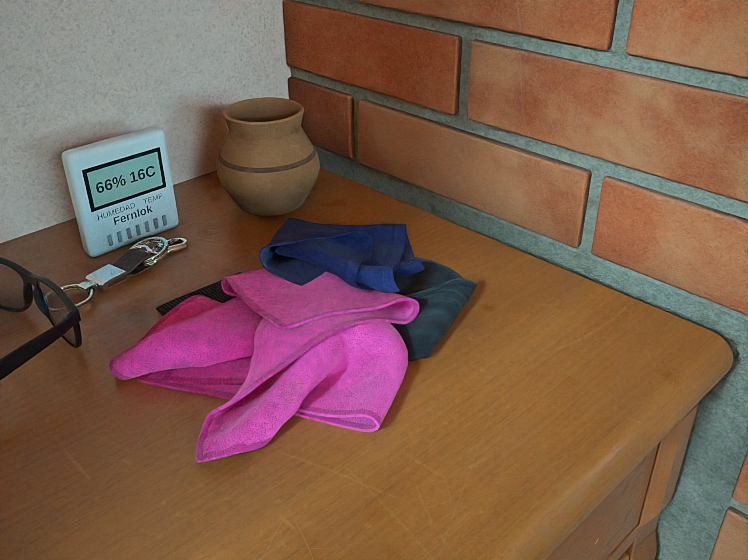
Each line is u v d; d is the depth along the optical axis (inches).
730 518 21.57
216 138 27.89
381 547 13.42
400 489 14.59
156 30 24.64
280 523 13.91
